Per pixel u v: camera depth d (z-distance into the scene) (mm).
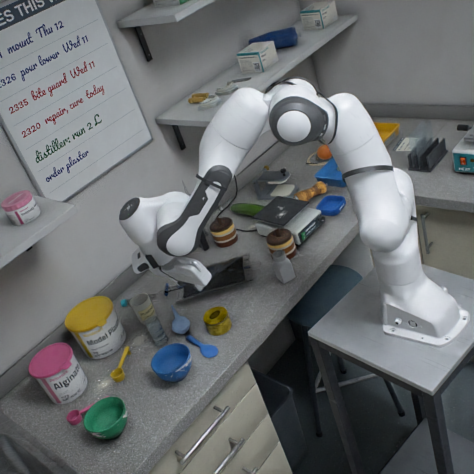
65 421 1621
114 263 2024
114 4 1864
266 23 2390
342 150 1277
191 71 2140
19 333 1804
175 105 2095
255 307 1777
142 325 1870
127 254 2059
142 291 2027
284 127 1204
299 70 2593
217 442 1688
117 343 1800
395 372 1411
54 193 1802
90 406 1606
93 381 1722
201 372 1619
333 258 1908
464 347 1410
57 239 1848
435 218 2064
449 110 2351
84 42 1795
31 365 1667
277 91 1280
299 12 2531
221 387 1598
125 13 1898
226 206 2339
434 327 1431
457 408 2323
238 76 2150
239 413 1741
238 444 1693
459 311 1497
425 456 1925
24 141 1705
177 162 2160
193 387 1581
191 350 1705
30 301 1814
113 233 2001
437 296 1453
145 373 1683
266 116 1282
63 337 1909
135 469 1416
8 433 1646
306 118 1195
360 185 1307
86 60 1810
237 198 2366
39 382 1645
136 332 1850
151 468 1452
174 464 1570
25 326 1815
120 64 1902
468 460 1871
